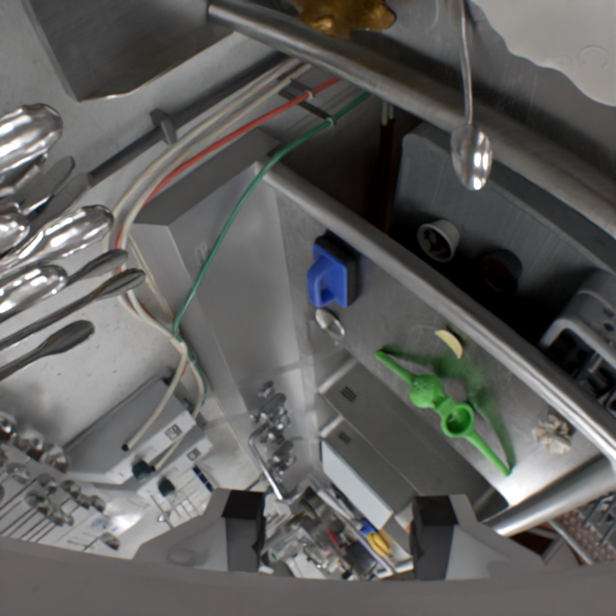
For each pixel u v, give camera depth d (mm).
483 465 856
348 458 1832
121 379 1093
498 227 648
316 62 509
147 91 687
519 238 624
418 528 117
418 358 832
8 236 369
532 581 74
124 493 1266
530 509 723
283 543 4264
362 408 1462
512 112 385
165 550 109
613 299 490
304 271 1019
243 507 128
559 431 568
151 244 838
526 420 649
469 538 104
